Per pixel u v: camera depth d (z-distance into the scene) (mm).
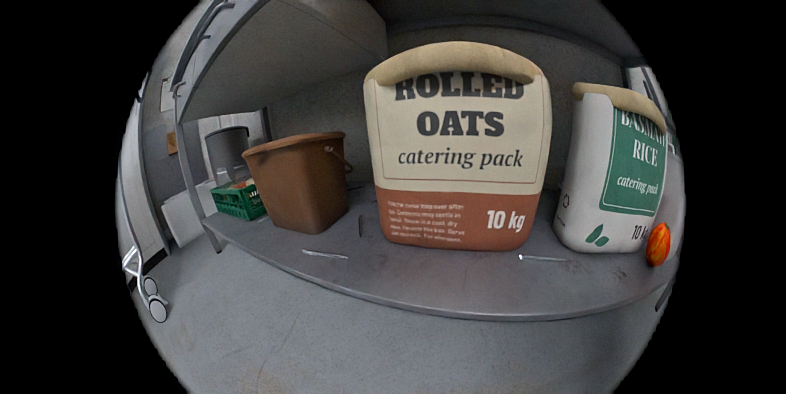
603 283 157
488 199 248
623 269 155
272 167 316
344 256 304
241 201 447
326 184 382
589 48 250
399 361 275
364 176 847
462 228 279
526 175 218
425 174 257
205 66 162
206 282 409
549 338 246
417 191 271
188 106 266
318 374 236
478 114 204
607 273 169
